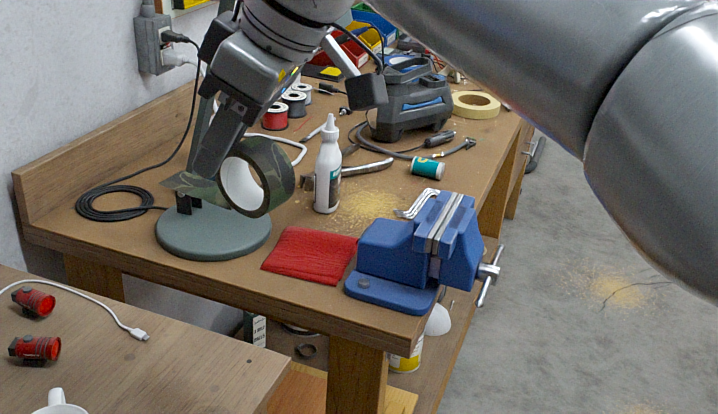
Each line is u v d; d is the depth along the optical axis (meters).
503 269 2.659
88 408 0.776
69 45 1.132
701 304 2.545
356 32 1.727
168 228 1.075
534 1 0.296
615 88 0.258
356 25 2.024
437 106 1.462
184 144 1.388
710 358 2.287
